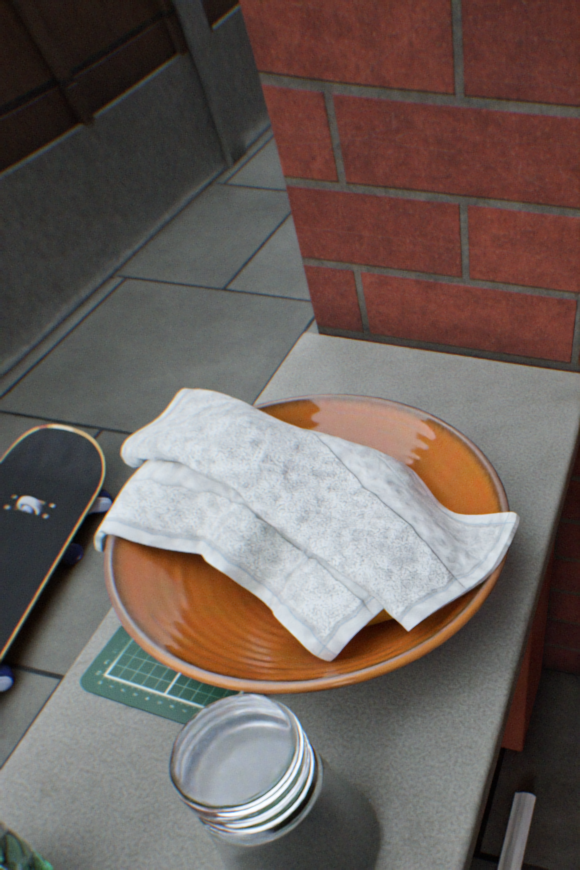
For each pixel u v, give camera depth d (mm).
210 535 490
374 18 523
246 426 480
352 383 701
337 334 755
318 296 723
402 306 709
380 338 746
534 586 552
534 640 899
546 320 683
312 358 725
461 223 627
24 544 1280
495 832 1039
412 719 483
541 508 601
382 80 550
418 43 526
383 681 500
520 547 575
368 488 480
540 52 512
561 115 539
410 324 723
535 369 714
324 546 444
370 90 558
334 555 439
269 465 468
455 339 724
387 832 437
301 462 480
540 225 611
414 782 456
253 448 470
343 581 446
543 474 625
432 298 693
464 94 544
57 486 1366
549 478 622
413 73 541
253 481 461
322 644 439
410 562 445
